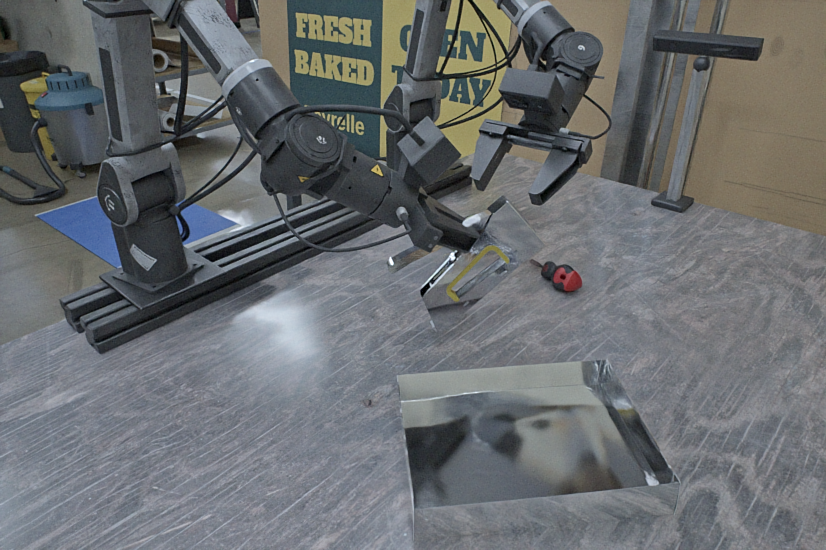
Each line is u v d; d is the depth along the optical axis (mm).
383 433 640
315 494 572
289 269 952
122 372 734
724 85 1307
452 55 1724
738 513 546
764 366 727
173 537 532
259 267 919
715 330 794
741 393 686
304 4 2042
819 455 604
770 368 724
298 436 638
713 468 592
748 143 1313
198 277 841
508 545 522
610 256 975
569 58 787
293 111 586
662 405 671
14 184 3462
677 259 964
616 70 1447
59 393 702
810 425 640
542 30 815
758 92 1269
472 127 1756
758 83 1264
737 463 597
